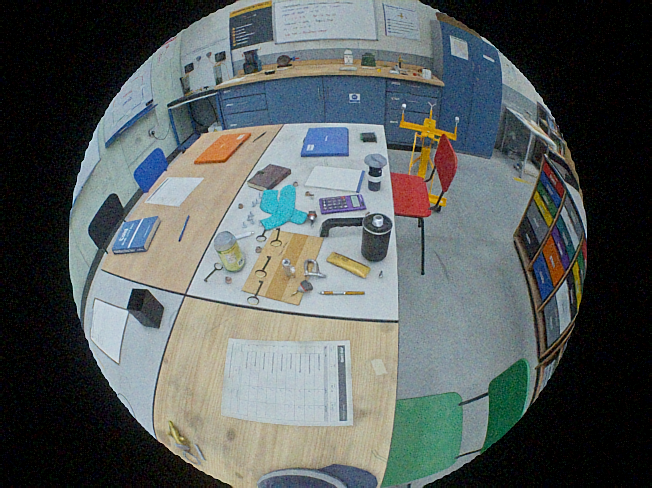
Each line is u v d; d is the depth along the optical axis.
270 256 0.749
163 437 0.339
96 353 0.458
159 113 2.370
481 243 1.706
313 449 0.399
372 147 1.195
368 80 2.060
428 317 1.362
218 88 2.177
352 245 0.777
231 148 1.246
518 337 1.167
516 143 2.654
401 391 1.092
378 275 0.700
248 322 0.619
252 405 0.470
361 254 0.752
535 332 1.150
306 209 0.897
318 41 2.224
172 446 0.324
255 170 1.101
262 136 1.362
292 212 0.867
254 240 0.810
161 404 0.431
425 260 1.636
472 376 1.078
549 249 1.116
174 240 0.832
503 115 2.416
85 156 1.082
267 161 1.148
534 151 2.567
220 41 2.105
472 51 1.573
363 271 0.695
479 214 1.922
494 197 2.082
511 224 1.830
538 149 2.541
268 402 0.477
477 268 1.559
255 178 1.009
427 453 0.530
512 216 1.899
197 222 0.889
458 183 2.222
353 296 0.661
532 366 0.985
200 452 0.345
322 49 2.311
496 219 1.876
